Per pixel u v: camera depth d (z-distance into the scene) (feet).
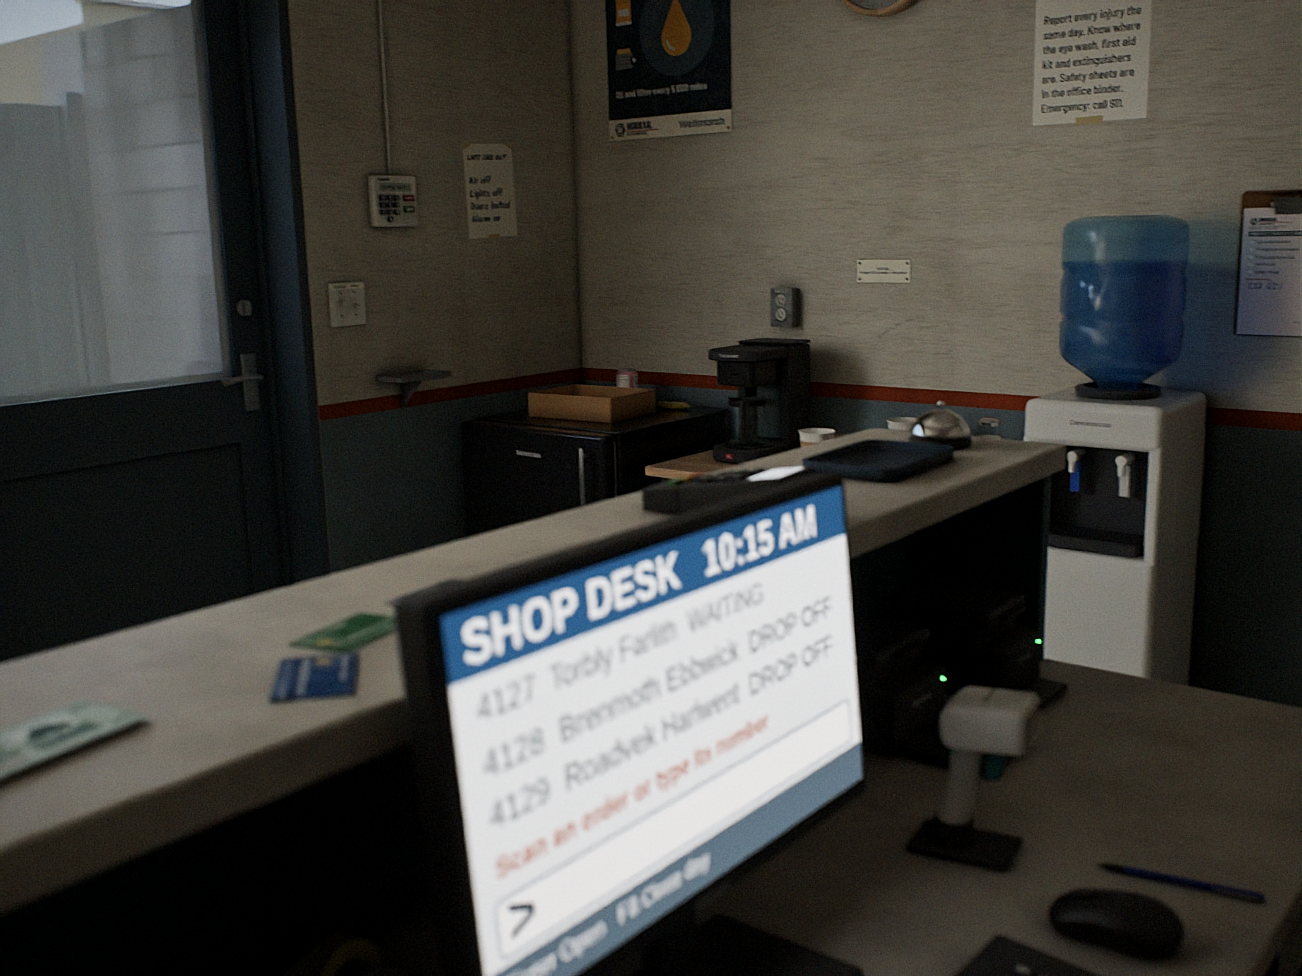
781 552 3.425
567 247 13.170
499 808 2.624
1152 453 8.809
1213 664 9.896
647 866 3.004
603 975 2.894
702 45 11.891
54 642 9.913
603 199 12.970
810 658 3.549
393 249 11.399
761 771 3.370
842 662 3.684
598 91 12.771
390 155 11.224
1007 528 5.825
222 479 10.934
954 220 10.623
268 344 11.018
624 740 2.930
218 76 10.443
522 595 2.665
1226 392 9.494
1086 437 9.071
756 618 3.339
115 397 10.047
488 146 12.155
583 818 2.825
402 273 11.509
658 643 3.021
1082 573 9.262
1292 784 4.512
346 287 11.018
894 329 11.148
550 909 2.748
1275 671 9.611
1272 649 9.598
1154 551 8.920
